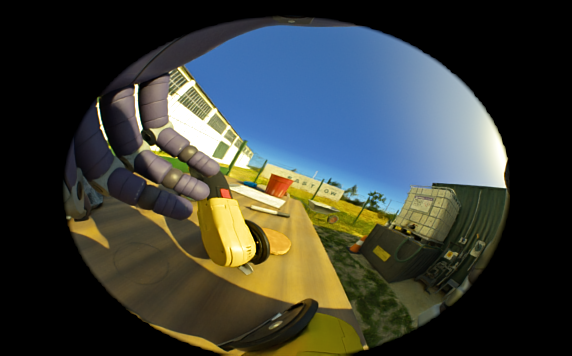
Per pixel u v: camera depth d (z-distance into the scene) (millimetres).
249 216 315
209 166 66
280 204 581
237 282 90
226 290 71
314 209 3233
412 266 738
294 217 453
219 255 88
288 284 110
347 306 66
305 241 270
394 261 1017
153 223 111
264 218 340
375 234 1798
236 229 107
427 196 1197
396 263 964
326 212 3298
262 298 74
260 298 73
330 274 149
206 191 65
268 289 92
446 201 818
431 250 725
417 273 781
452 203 769
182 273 66
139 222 91
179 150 51
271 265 146
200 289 57
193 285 58
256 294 79
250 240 110
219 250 89
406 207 1614
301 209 647
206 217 114
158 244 84
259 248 116
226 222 104
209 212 107
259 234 117
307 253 212
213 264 105
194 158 59
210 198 116
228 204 121
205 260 106
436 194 1038
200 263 96
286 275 130
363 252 1758
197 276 74
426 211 1115
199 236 148
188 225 160
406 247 1006
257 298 72
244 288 84
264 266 139
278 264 153
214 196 118
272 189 754
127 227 65
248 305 58
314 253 219
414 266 752
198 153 60
